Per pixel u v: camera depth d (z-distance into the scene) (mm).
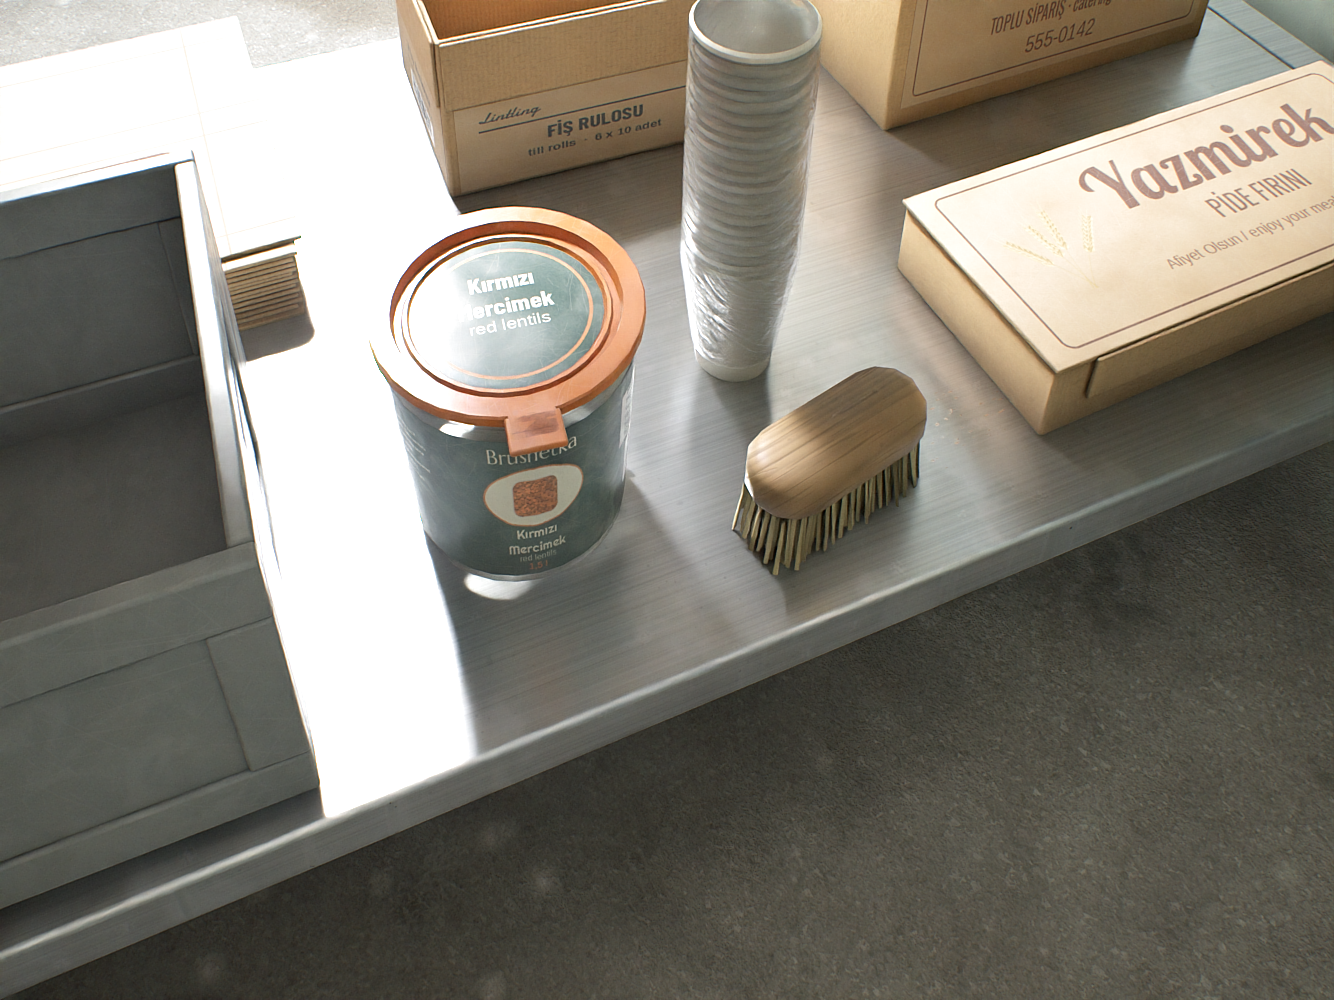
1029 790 858
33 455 710
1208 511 1033
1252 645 941
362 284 836
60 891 546
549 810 848
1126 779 864
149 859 557
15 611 635
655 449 731
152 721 504
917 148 949
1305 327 807
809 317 813
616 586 662
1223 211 808
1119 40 1025
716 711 901
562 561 659
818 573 668
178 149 862
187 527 673
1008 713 900
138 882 549
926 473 718
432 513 650
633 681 621
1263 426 745
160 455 710
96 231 659
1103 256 775
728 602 655
